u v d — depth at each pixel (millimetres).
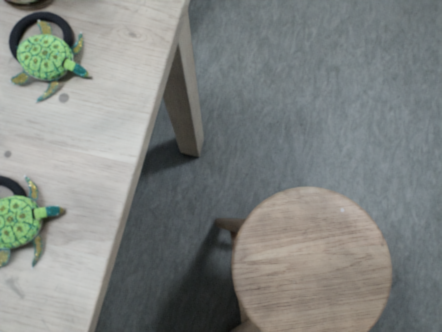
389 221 1231
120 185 484
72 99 510
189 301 1170
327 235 774
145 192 1245
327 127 1302
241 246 765
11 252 464
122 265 1192
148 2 545
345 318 737
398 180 1262
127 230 1217
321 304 744
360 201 1245
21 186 480
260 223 777
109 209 477
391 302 1175
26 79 504
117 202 480
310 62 1357
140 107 509
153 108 511
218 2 1409
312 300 746
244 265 757
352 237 773
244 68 1349
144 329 1150
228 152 1279
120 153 494
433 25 1396
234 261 759
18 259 463
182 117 974
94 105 509
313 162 1274
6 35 531
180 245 1208
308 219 781
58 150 494
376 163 1275
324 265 761
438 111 1319
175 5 544
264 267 758
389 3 1415
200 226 1222
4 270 460
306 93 1330
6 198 458
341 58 1362
